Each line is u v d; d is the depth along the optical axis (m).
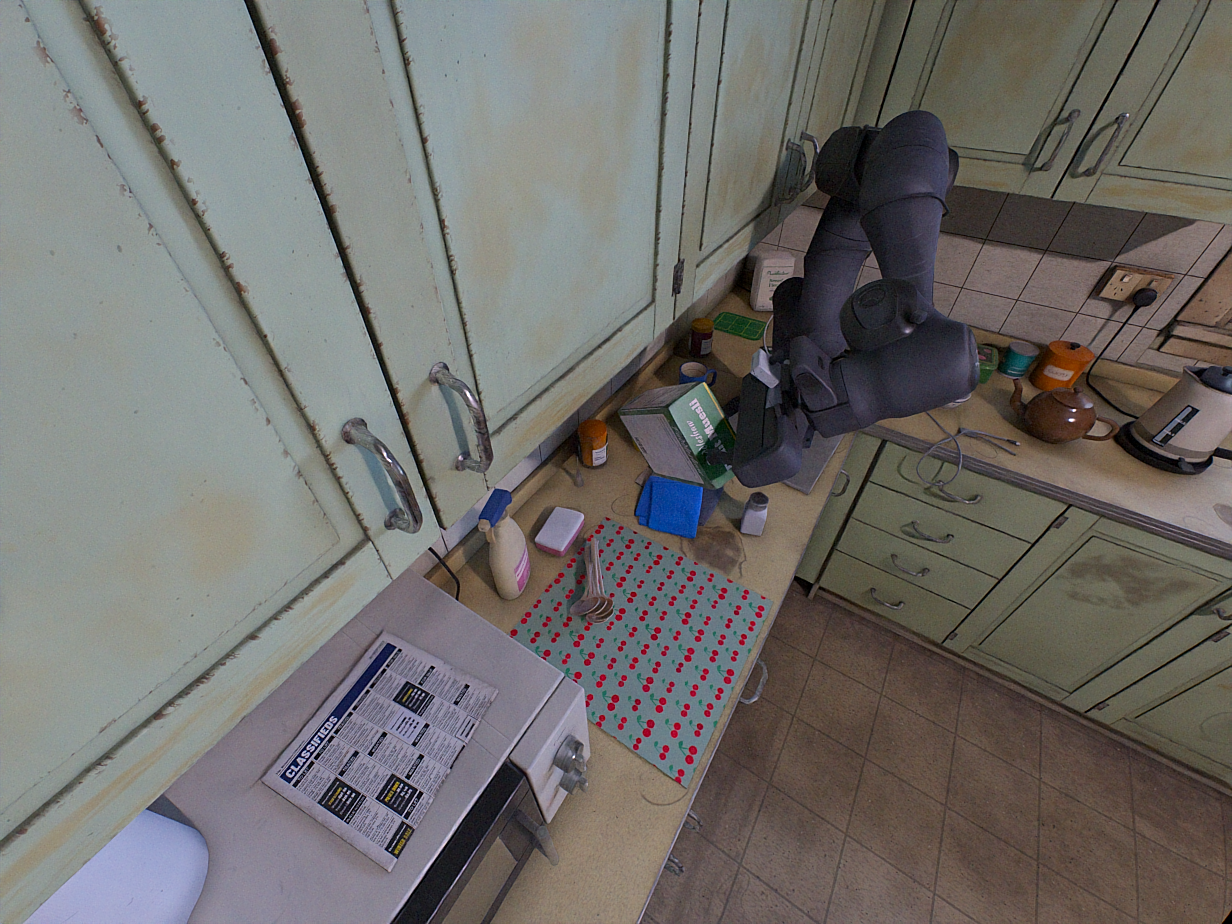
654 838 0.740
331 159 0.280
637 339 0.690
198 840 0.509
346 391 0.342
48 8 0.185
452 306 0.401
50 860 0.291
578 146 0.449
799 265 1.868
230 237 0.254
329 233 0.294
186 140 0.227
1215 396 1.158
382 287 0.336
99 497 0.250
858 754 1.620
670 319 0.758
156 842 0.452
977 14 1.065
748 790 1.551
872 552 1.682
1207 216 1.051
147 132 0.220
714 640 0.955
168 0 0.207
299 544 0.357
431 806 0.542
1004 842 1.459
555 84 0.400
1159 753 1.586
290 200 0.270
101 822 0.309
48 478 0.231
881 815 1.504
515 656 0.661
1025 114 1.109
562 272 0.498
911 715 1.702
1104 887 1.388
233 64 0.231
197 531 0.294
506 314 0.452
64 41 0.192
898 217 0.698
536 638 0.960
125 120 0.213
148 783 0.326
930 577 1.610
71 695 0.272
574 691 0.630
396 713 0.605
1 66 0.179
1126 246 1.370
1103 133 1.063
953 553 1.513
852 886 1.390
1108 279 1.410
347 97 0.275
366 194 0.303
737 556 1.093
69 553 0.248
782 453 0.604
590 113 0.447
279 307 0.285
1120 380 1.531
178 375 0.258
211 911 0.485
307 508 0.351
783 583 1.044
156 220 0.233
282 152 0.259
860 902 1.367
